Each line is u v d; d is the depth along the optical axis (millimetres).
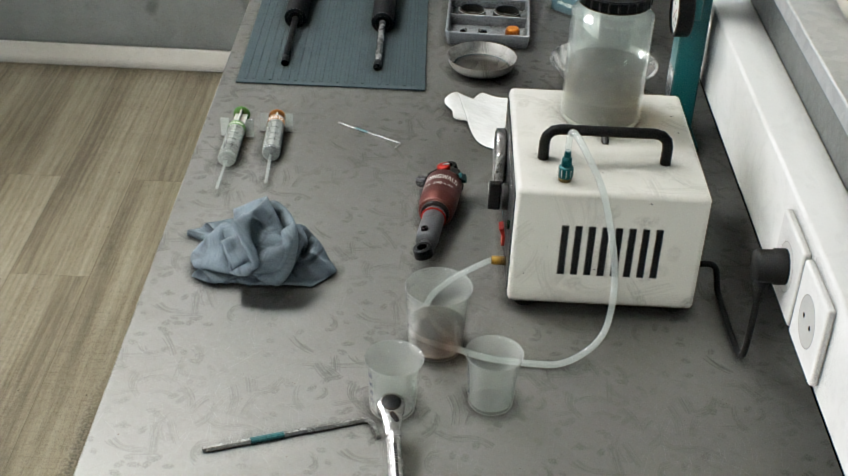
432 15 2042
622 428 1212
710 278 1434
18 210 3177
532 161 1339
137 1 3786
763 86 1448
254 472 1140
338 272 1414
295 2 1967
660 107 1459
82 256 3016
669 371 1288
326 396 1233
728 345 1330
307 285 1386
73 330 2772
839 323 1095
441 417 1214
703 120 1767
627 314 1369
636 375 1281
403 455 1167
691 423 1222
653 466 1169
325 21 1995
